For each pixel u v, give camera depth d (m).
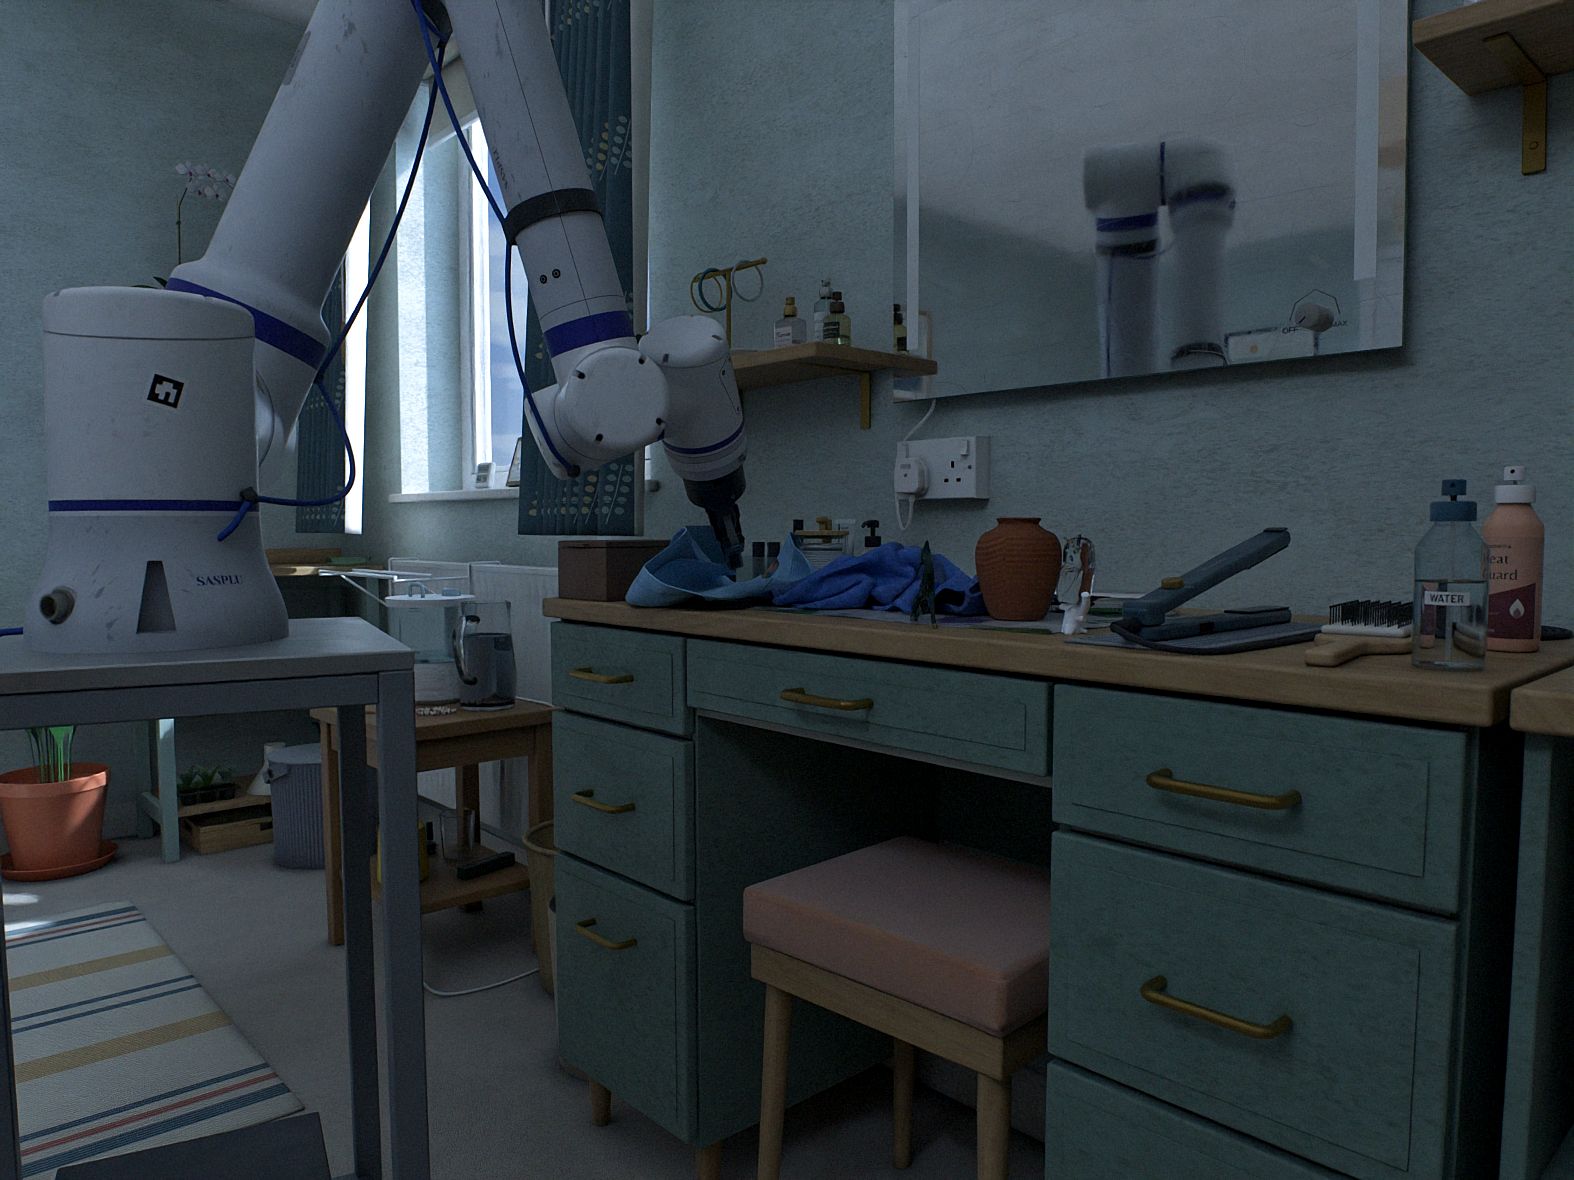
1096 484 1.392
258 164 1.043
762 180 1.840
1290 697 0.740
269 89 3.124
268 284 1.039
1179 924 0.810
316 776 2.671
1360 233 1.109
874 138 1.648
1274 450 1.221
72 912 2.357
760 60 1.831
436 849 2.327
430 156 3.008
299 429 3.024
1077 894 0.876
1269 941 0.760
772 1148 1.232
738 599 1.324
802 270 1.777
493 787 2.447
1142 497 1.345
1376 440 1.140
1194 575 0.935
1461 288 1.073
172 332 0.837
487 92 0.990
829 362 1.580
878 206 1.648
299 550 3.220
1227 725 0.778
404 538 3.000
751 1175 1.415
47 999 1.916
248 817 2.979
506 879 2.130
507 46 0.979
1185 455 1.301
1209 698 1.026
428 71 2.900
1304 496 1.199
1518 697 0.638
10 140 2.706
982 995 0.995
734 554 1.394
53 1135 1.481
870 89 1.649
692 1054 1.296
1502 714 0.666
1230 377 1.255
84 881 2.579
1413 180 1.100
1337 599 1.177
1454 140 1.070
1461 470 1.081
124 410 0.825
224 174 2.942
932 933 1.078
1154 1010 0.829
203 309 0.854
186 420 0.848
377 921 2.333
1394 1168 0.703
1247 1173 0.778
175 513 0.845
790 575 1.423
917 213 1.546
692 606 1.278
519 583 2.315
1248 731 0.767
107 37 2.839
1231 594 1.266
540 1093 1.622
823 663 1.086
